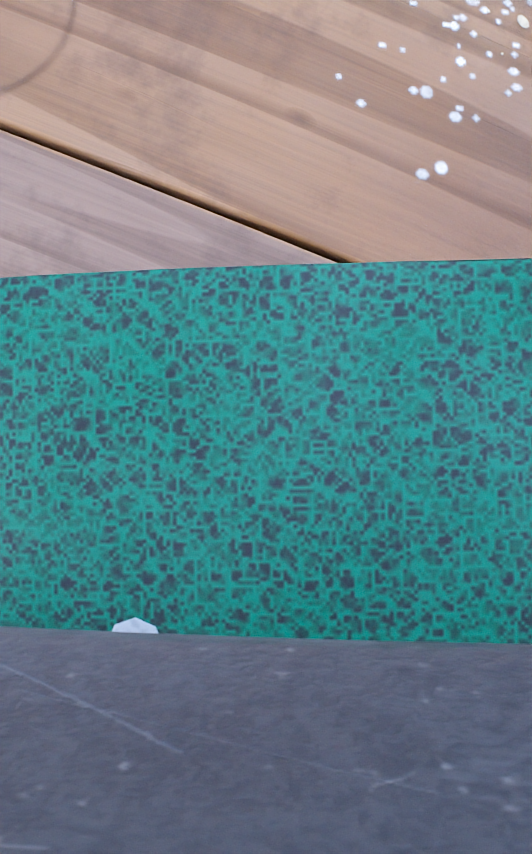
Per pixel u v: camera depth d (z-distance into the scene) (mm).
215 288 118
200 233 309
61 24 308
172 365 118
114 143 307
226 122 315
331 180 319
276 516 115
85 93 307
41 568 118
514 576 112
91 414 118
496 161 332
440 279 115
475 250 326
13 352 120
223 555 116
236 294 117
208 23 318
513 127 335
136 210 306
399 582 113
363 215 320
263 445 116
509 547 112
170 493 117
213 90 315
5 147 300
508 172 333
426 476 113
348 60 326
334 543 114
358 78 326
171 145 310
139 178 310
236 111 316
